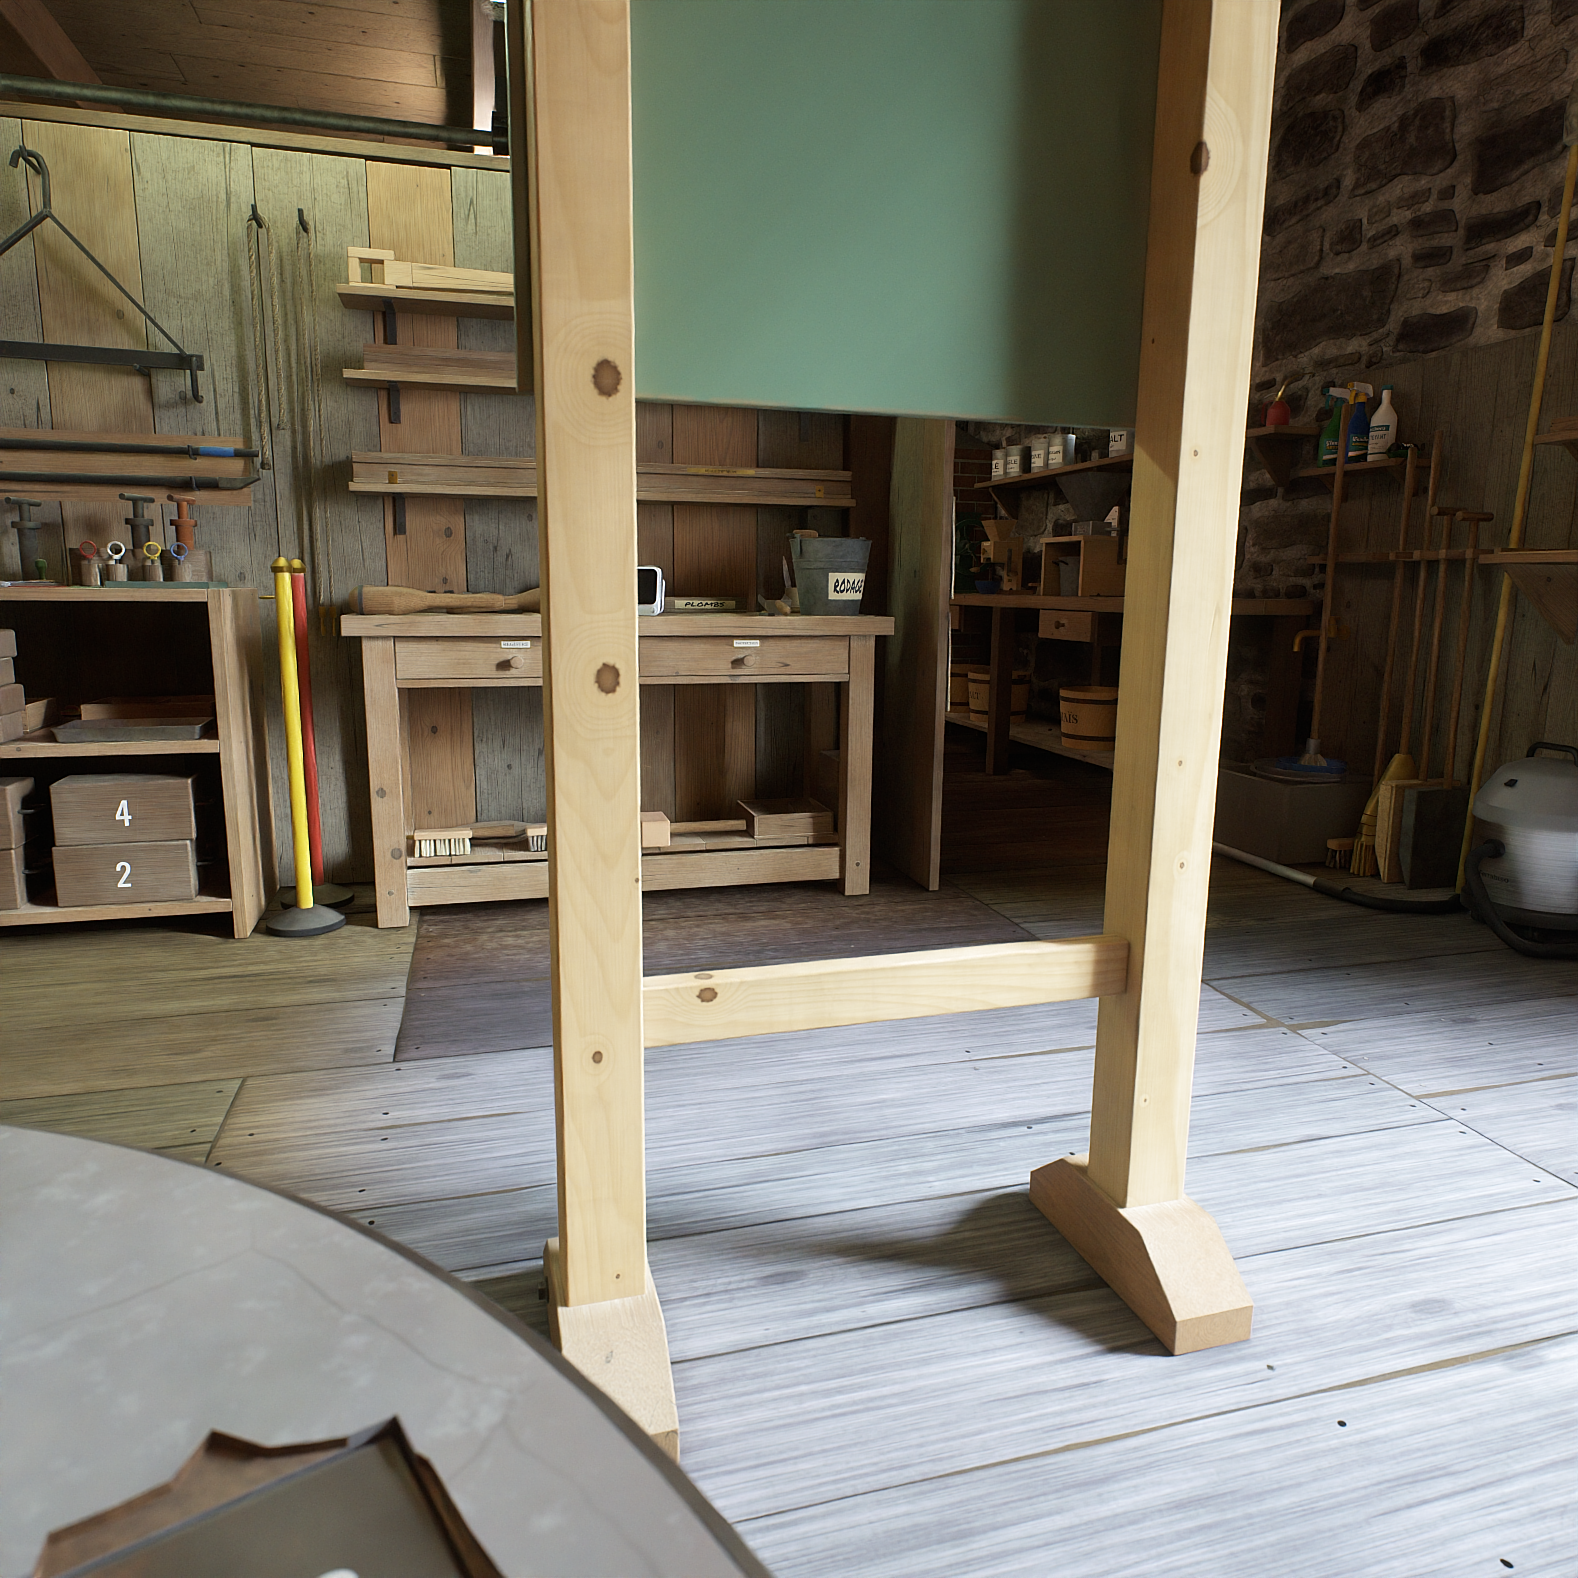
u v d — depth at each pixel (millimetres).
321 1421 444
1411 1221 1540
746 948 2665
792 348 1149
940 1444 1131
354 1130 1769
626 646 1064
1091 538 4560
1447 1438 1144
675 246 1097
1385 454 3510
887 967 1238
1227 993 2413
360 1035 2131
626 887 1106
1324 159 3885
